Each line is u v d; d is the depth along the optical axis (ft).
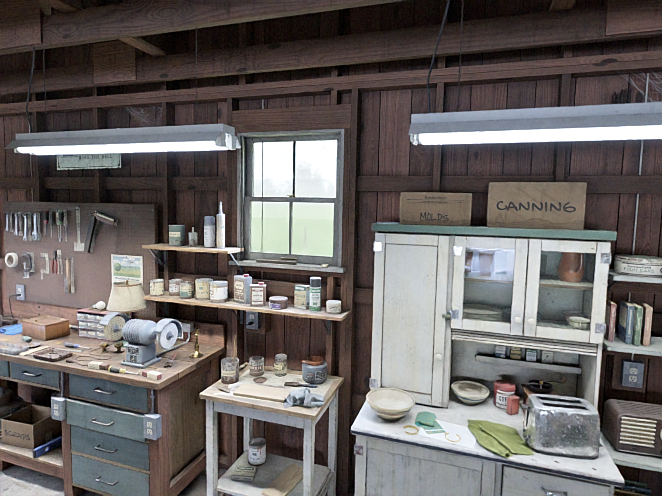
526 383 7.316
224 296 8.631
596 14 6.010
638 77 6.754
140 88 9.841
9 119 11.281
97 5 9.808
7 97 11.232
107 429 7.845
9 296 11.188
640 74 6.743
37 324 9.432
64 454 8.374
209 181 9.263
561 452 5.544
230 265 9.083
